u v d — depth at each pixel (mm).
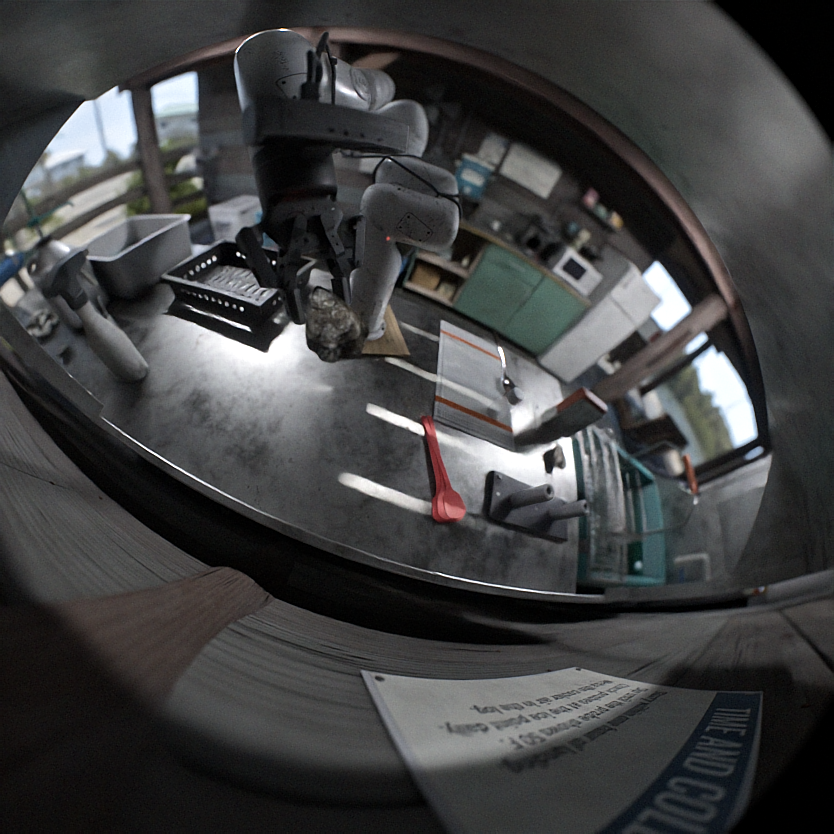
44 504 103
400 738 60
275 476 357
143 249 412
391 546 339
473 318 2188
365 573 1037
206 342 452
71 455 282
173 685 54
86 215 946
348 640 197
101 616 55
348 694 100
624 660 113
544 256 1643
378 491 377
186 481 236
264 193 139
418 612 441
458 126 1003
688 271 894
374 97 155
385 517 359
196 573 209
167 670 59
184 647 82
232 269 596
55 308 317
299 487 357
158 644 68
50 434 273
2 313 69
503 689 112
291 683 96
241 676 85
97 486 256
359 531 342
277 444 382
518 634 328
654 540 561
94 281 224
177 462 332
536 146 871
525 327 1945
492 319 2044
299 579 427
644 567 553
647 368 1236
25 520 69
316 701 85
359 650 178
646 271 1097
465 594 1046
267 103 56
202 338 455
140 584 120
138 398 363
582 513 322
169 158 1297
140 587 117
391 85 161
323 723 67
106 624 54
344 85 93
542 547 374
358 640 204
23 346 104
